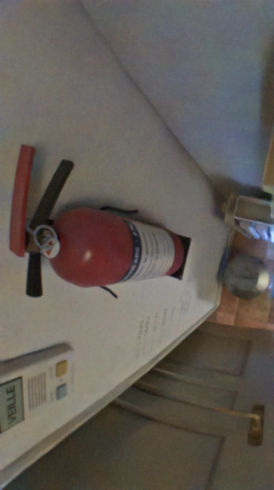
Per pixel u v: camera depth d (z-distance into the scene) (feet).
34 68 0.540
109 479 0.587
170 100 1.321
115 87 1.038
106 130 1.061
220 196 3.725
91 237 0.722
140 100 1.289
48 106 0.664
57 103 0.706
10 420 0.324
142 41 0.851
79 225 0.712
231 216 2.807
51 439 0.495
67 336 0.845
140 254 1.003
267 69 0.954
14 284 0.566
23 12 0.394
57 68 0.647
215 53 0.901
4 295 0.509
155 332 1.960
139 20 0.731
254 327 4.729
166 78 1.111
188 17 0.719
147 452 0.939
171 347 2.272
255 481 0.850
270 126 1.435
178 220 2.259
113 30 0.777
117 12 0.680
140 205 1.540
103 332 1.169
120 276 0.883
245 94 1.162
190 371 2.443
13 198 0.471
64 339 0.819
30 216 0.663
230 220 2.812
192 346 3.272
